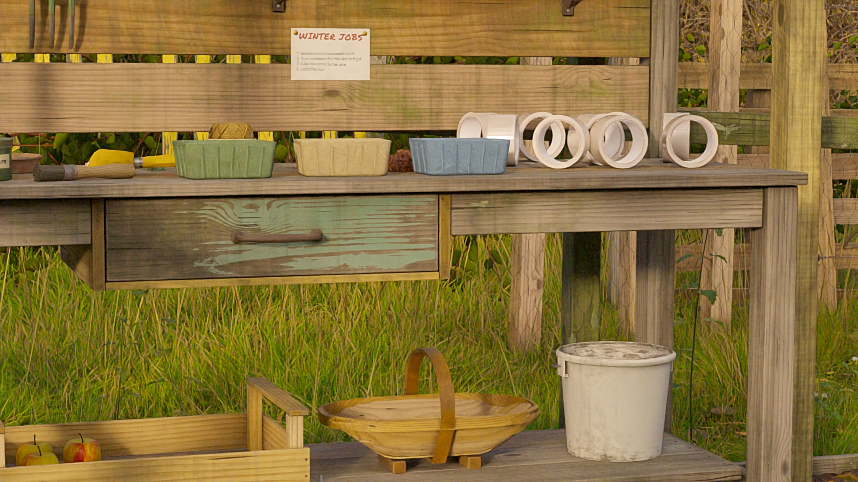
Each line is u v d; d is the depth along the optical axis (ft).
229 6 10.640
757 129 12.499
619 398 10.477
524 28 11.219
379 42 10.941
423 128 11.078
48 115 10.377
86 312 21.047
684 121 10.464
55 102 10.383
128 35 10.474
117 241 9.011
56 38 10.351
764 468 10.222
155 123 10.571
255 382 10.554
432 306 23.208
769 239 10.095
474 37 11.124
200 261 9.149
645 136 10.377
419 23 11.007
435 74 11.069
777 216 10.097
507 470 10.325
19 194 8.750
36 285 23.322
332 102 10.886
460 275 24.943
